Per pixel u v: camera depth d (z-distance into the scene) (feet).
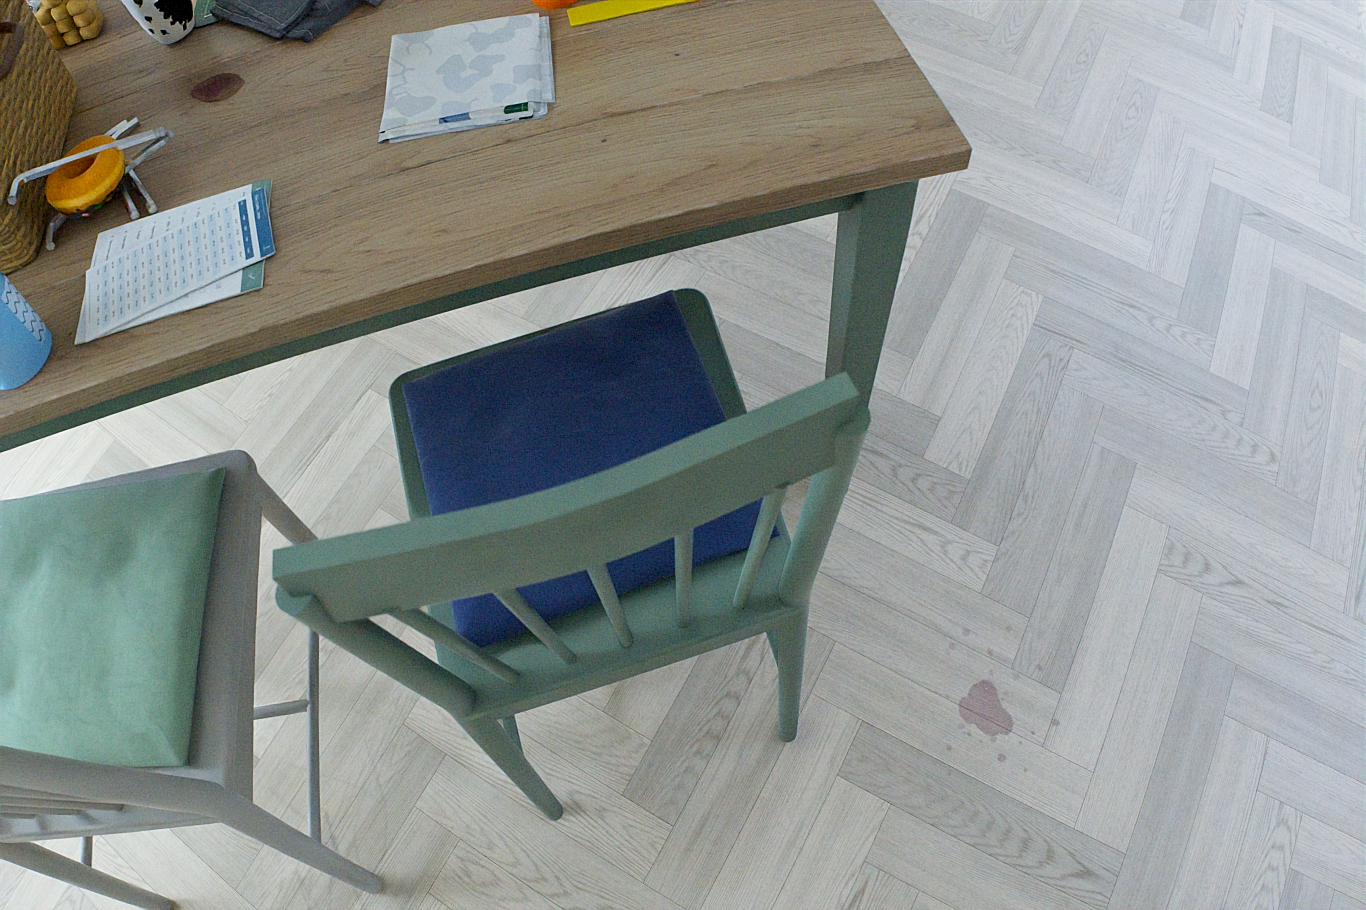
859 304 3.452
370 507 4.953
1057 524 4.755
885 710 4.308
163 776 2.410
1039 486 4.872
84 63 3.237
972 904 3.838
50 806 2.327
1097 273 5.611
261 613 4.651
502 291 2.933
